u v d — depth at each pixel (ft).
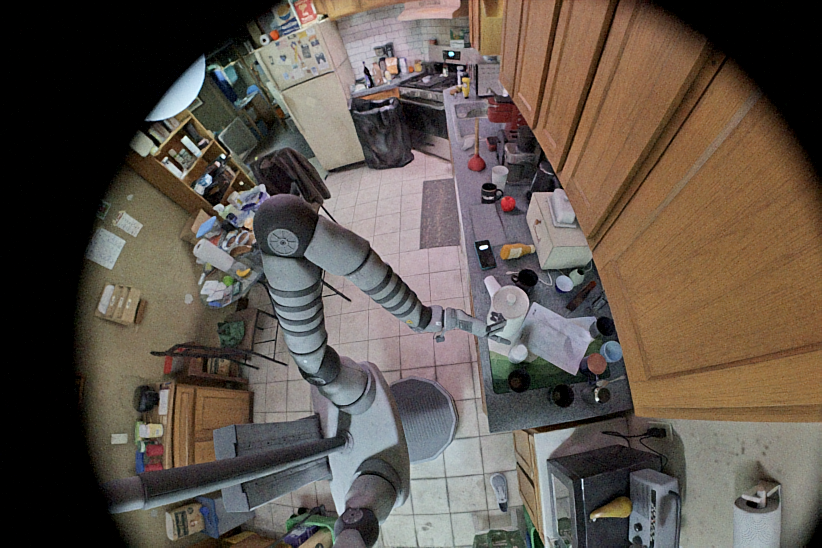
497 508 4.941
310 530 3.826
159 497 0.459
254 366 5.883
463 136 4.727
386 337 6.145
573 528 1.786
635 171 1.028
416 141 7.750
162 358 3.598
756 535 0.687
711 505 1.315
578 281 2.852
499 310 2.381
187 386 3.547
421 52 5.117
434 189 7.513
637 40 0.553
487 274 3.113
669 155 0.733
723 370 0.703
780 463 0.791
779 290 0.440
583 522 1.738
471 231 3.320
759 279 0.510
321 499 5.061
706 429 1.494
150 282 3.231
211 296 4.034
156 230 3.193
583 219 1.691
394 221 7.214
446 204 7.273
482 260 3.123
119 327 2.479
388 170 8.044
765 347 0.517
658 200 0.902
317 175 5.156
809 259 0.317
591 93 1.056
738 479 1.105
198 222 4.102
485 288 3.058
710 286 0.742
